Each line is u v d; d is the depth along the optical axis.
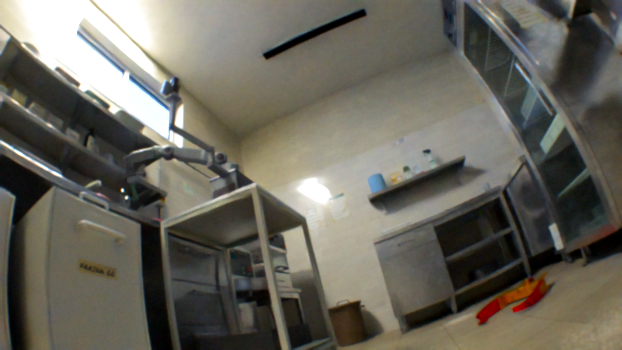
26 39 1.236
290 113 4.218
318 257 3.242
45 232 0.499
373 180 3.113
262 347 0.936
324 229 3.349
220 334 1.293
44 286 0.431
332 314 2.576
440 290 2.064
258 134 4.302
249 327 1.947
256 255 2.527
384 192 3.075
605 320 0.289
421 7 2.960
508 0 1.099
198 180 2.977
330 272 3.117
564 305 0.620
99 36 2.144
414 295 2.137
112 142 1.932
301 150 3.898
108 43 2.249
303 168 3.778
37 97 1.326
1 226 0.463
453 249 2.681
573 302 0.577
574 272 0.928
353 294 2.919
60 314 0.436
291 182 3.766
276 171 3.922
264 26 2.897
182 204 2.574
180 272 1.303
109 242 0.683
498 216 2.532
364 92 3.872
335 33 3.157
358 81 3.923
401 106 3.570
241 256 2.227
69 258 0.534
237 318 1.465
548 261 1.958
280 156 3.992
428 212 2.948
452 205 2.863
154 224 1.244
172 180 2.562
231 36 2.910
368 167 3.436
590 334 0.299
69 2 1.697
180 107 3.203
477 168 2.884
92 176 1.637
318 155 3.767
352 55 3.496
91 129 1.655
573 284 0.762
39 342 0.382
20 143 1.142
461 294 2.457
